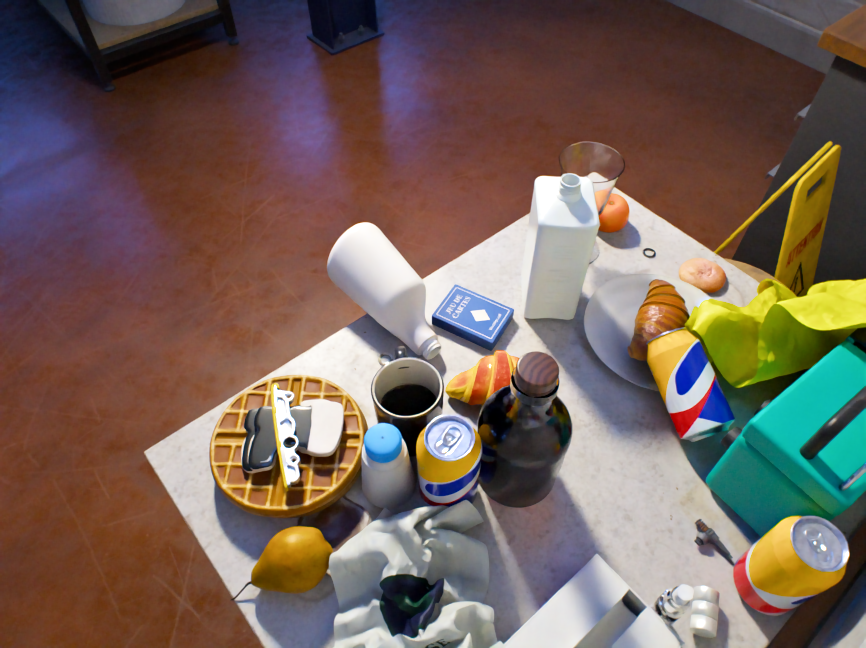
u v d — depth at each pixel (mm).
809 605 746
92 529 1441
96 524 1449
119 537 1431
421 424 685
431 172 2234
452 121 2423
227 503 708
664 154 2313
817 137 1554
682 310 816
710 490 723
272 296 1876
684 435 726
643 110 2483
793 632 709
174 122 2405
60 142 2324
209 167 2241
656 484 727
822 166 1325
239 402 746
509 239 969
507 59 2704
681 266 927
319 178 2209
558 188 744
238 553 674
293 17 2914
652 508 709
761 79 2635
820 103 1507
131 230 2042
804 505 602
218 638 1305
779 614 627
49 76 2598
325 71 2632
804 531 569
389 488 672
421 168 2247
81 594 1354
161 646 1294
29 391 1665
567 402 793
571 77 2623
